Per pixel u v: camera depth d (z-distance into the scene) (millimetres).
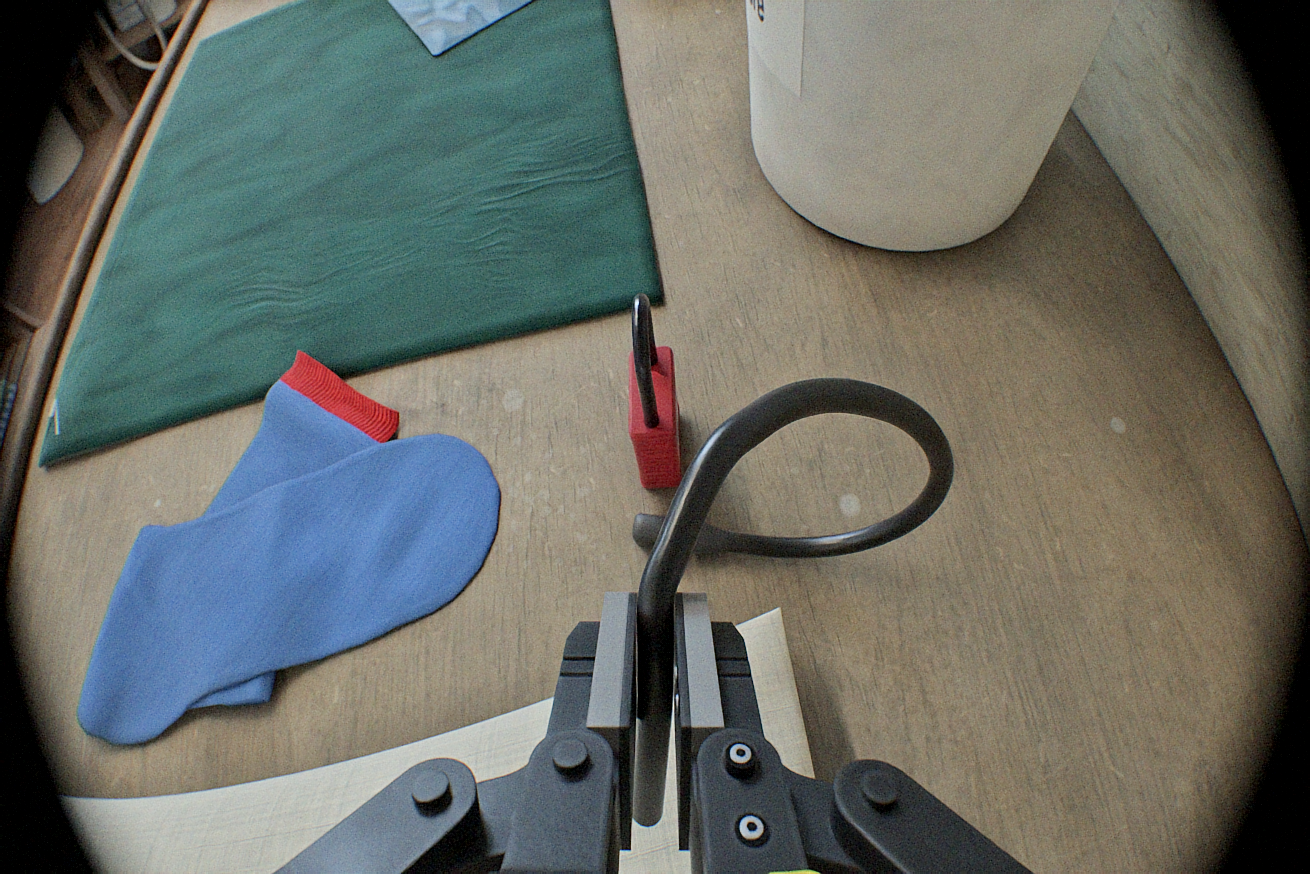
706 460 119
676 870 158
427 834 69
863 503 262
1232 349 265
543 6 455
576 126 385
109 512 303
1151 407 266
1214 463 250
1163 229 299
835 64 249
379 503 282
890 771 78
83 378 336
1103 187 326
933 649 233
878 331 299
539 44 432
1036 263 307
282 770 237
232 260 371
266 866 163
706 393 294
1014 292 301
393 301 337
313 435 297
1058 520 249
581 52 421
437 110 411
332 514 282
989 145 256
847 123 267
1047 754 212
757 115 328
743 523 264
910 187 279
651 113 388
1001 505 255
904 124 253
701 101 388
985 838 68
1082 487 254
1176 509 244
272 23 512
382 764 188
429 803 72
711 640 106
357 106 427
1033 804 205
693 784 83
